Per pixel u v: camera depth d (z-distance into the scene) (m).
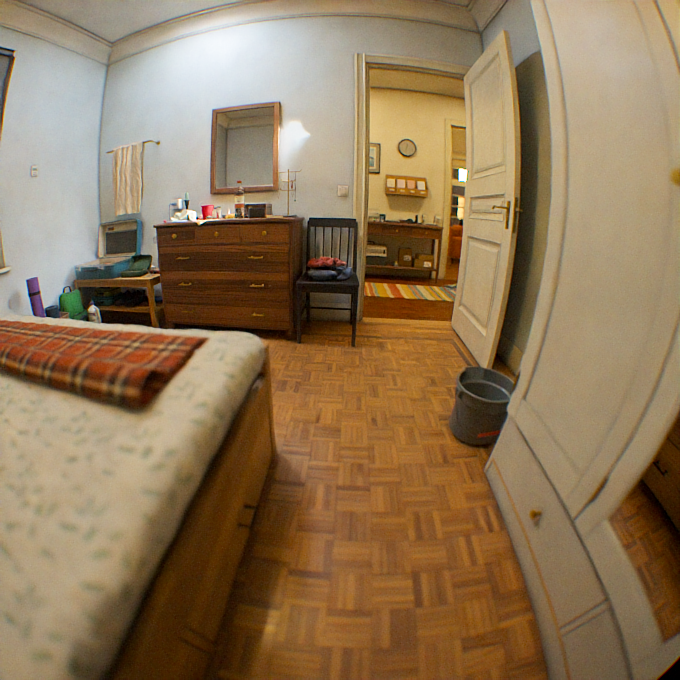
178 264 2.095
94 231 2.471
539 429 0.670
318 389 1.614
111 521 0.281
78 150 1.990
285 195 2.317
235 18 1.720
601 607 0.203
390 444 1.198
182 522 0.479
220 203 2.384
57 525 0.242
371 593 0.584
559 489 0.513
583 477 0.440
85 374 0.537
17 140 1.269
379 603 0.550
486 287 1.796
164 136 2.202
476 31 1.568
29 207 1.598
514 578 0.531
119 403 0.539
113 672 0.142
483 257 1.846
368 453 1.151
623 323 0.403
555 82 0.481
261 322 2.180
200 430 0.514
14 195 1.411
